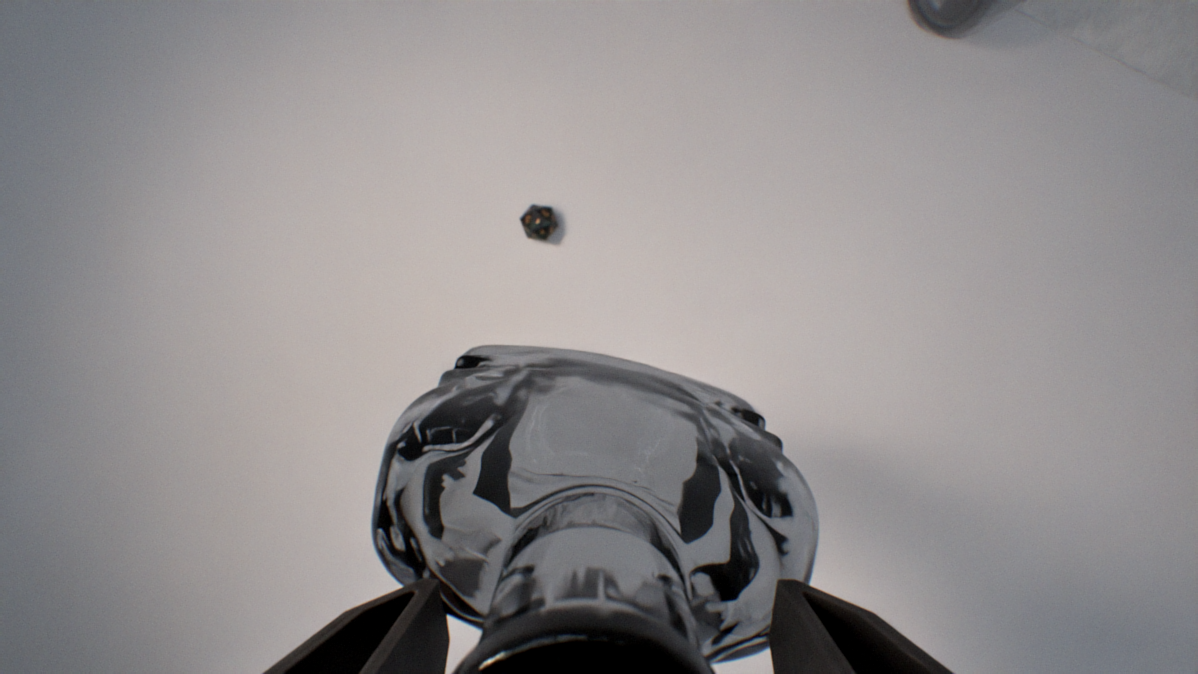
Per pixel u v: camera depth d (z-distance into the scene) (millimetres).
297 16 442
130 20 438
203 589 481
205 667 487
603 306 472
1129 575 513
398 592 105
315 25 444
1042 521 505
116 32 438
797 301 478
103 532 473
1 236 448
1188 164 480
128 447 468
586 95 456
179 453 470
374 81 449
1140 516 508
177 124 446
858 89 464
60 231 450
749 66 459
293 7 442
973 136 471
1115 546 510
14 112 440
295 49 445
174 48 441
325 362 468
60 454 466
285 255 459
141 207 451
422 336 469
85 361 460
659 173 464
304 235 458
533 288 469
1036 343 489
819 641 89
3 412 461
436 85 451
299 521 479
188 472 471
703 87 459
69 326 457
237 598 483
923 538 502
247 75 445
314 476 476
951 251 479
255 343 464
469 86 452
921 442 493
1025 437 497
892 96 466
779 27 457
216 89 445
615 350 476
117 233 452
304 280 461
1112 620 517
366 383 471
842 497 495
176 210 452
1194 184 482
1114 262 486
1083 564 510
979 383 491
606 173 463
